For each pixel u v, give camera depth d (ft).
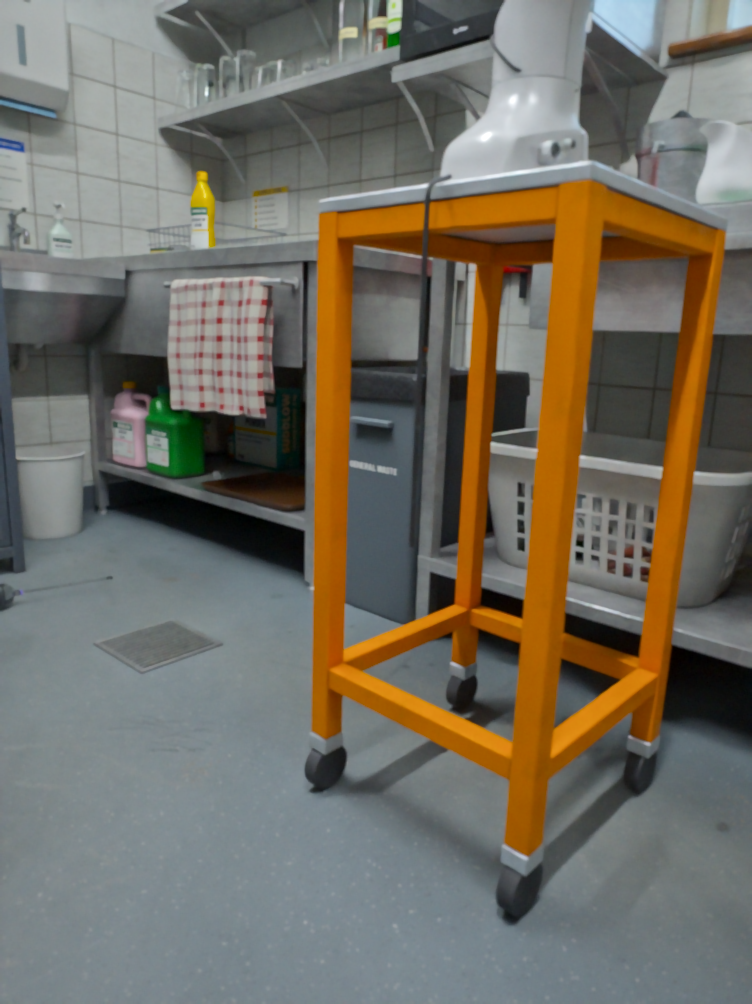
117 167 8.325
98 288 7.211
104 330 7.910
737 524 4.440
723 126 3.619
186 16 8.431
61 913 2.811
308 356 5.917
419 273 6.576
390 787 3.667
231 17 8.414
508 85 2.860
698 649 4.068
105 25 7.972
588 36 4.934
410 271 6.479
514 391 6.210
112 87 8.125
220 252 6.360
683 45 5.457
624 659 3.666
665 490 3.366
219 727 4.162
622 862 3.197
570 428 2.415
